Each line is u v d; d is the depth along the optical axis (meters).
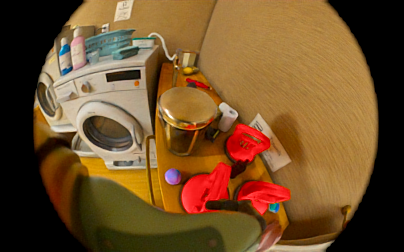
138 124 0.499
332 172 0.093
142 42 0.366
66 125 0.283
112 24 0.294
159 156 0.233
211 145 0.302
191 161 0.250
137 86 0.335
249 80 0.359
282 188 0.147
